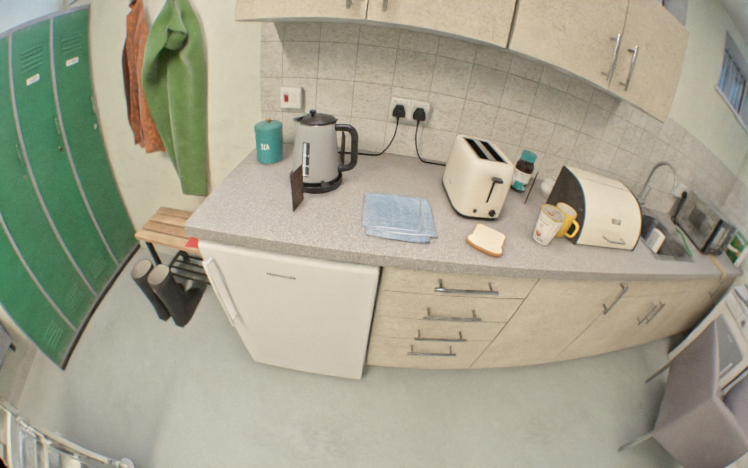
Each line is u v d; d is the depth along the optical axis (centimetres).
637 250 85.8
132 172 122.3
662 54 53.6
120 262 132.9
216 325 129.8
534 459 88.8
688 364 75.8
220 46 87.5
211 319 131.9
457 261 69.3
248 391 105.7
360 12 60.6
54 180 70.0
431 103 104.2
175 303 114.1
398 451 94.7
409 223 77.9
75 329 81.9
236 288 79.2
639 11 47.2
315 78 98.8
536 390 121.9
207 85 97.0
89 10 55.6
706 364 58.5
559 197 93.5
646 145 104.5
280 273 73.3
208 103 102.3
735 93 73.9
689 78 75.3
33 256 55.1
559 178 94.2
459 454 94.3
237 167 92.6
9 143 31.9
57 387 52.4
